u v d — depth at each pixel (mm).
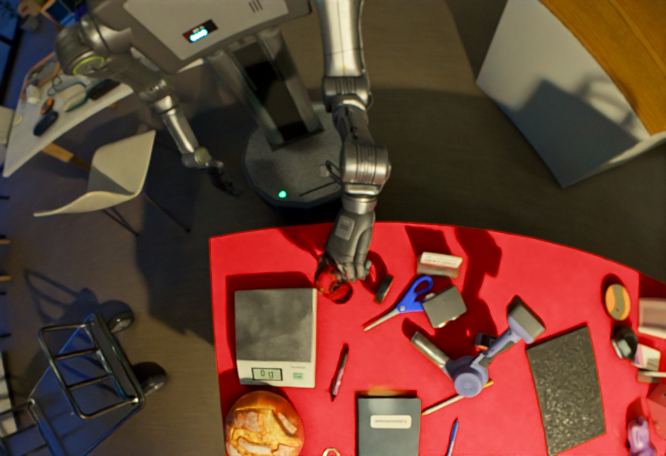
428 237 603
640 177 682
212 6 187
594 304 543
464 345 680
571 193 947
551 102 536
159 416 2016
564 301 568
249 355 768
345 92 411
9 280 1876
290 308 702
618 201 839
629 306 492
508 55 463
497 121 893
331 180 1073
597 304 540
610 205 876
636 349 516
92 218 1559
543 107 602
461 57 723
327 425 838
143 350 1857
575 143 628
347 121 404
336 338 746
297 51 908
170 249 1569
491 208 1136
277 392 834
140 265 1640
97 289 1757
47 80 542
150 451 2147
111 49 210
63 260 1718
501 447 747
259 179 1124
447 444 781
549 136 735
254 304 715
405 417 763
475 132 968
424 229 598
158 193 1437
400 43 766
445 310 636
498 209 1128
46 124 659
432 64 805
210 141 1262
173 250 1569
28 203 1564
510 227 1148
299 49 898
